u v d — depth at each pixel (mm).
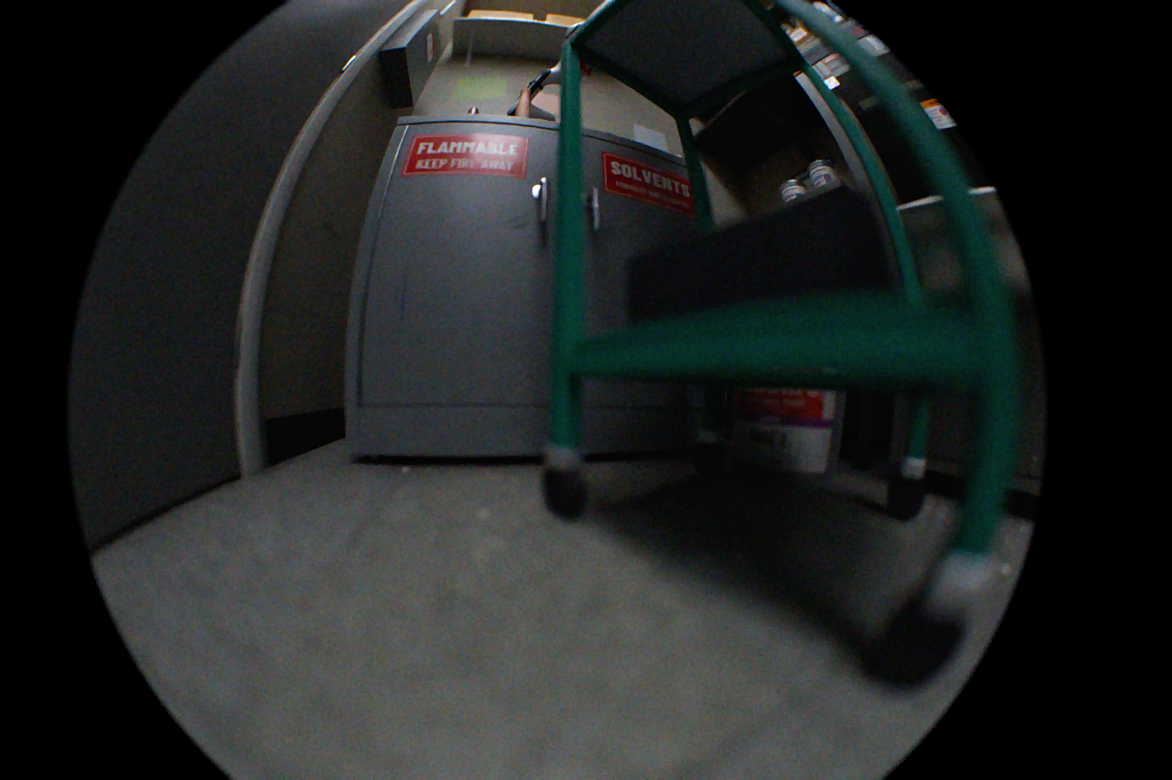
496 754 71
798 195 572
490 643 151
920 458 190
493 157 527
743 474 530
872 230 96
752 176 1140
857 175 288
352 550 232
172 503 148
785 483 450
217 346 263
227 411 300
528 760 69
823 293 142
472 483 480
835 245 125
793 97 509
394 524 305
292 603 134
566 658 141
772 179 1013
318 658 98
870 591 126
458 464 596
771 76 228
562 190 327
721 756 57
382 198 475
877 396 705
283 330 459
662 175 629
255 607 110
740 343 159
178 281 141
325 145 386
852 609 119
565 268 330
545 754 73
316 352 618
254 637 84
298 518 264
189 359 199
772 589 181
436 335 545
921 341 62
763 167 1038
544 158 555
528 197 558
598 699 109
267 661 74
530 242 570
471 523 331
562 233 331
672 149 1118
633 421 657
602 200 597
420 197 503
